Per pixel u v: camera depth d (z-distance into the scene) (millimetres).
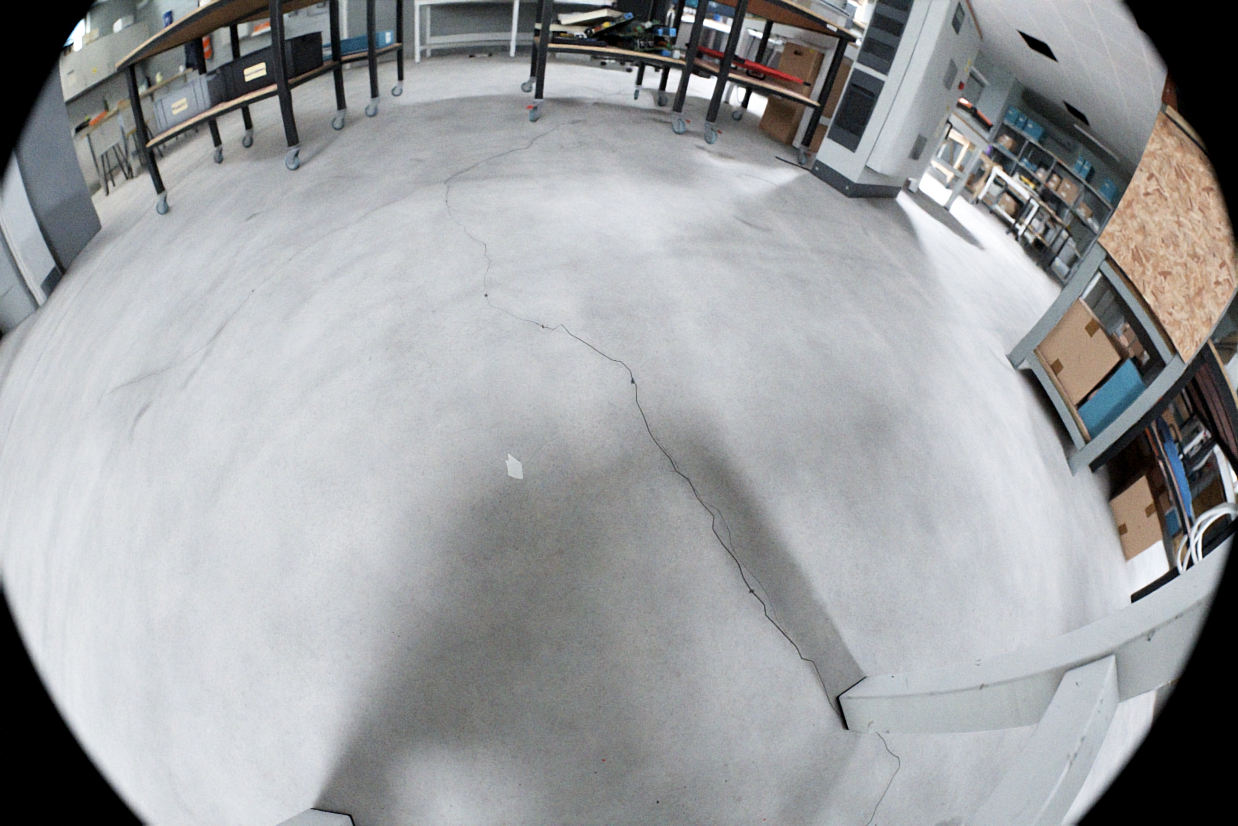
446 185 958
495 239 808
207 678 209
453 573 400
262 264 674
